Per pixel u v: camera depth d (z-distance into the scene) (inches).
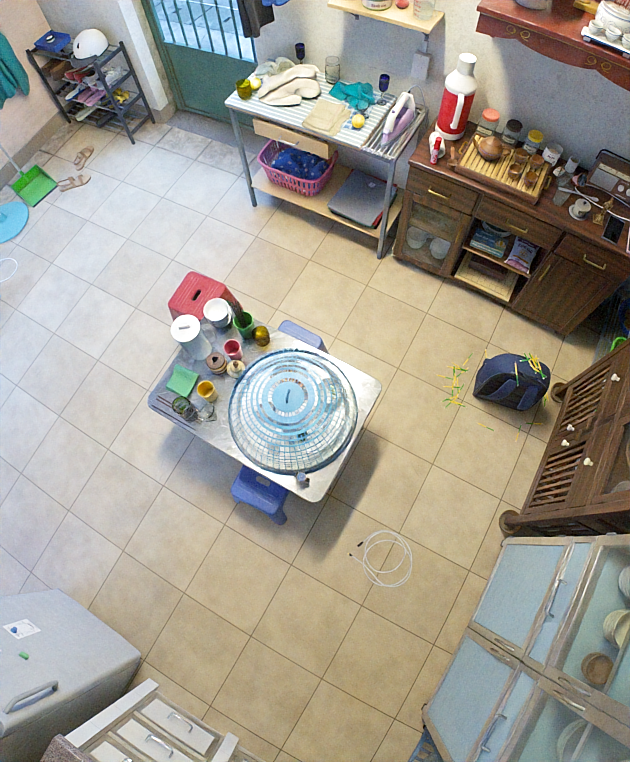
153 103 120.66
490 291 97.20
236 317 77.69
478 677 59.78
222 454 92.27
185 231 112.11
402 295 102.86
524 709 43.95
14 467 93.11
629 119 61.89
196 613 81.92
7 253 113.62
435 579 82.16
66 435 95.13
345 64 81.43
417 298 102.43
